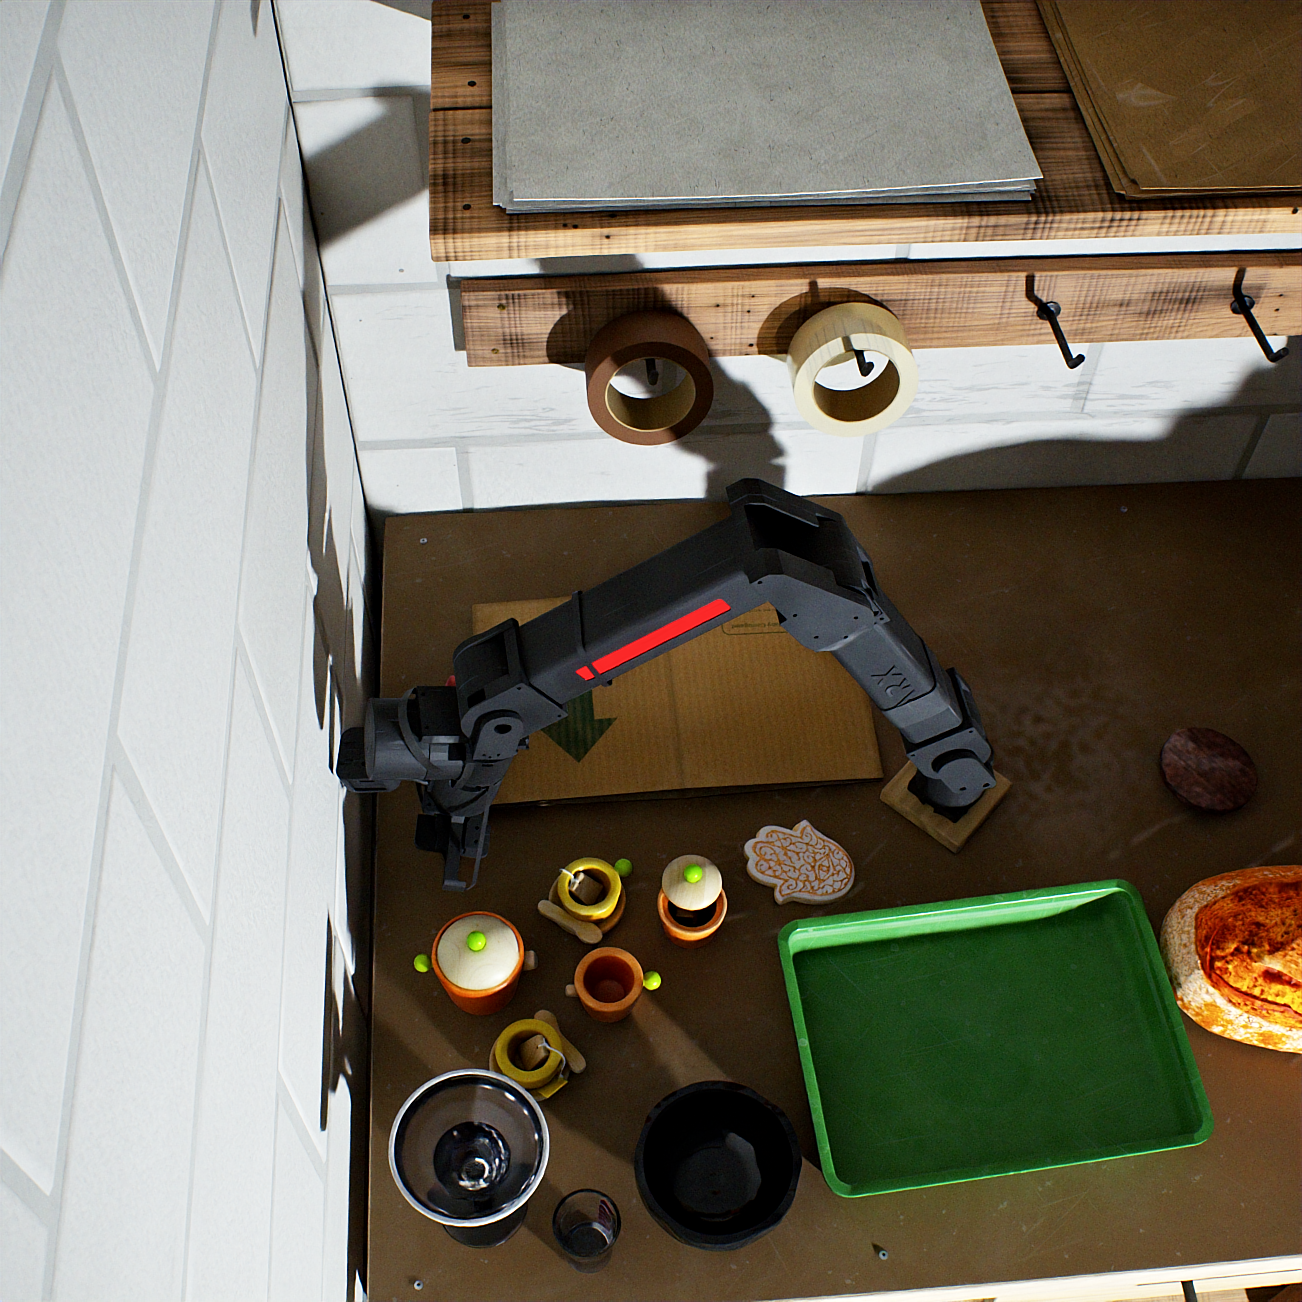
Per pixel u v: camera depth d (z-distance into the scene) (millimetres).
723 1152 1274
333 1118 1224
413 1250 1247
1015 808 1473
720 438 1604
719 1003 1365
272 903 1032
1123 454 1660
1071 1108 1310
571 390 1537
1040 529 1657
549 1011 1360
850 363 1532
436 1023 1353
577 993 1329
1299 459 1685
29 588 586
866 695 1526
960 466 1660
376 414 1545
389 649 1568
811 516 1159
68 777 620
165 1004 750
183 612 829
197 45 920
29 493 591
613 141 1077
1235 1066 1334
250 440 1035
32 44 612
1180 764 1474
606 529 1653
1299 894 1319
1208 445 1657
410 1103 1169
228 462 962
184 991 787
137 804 725
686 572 1136
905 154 1070
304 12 1193
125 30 756
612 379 1528
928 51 1136
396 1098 1316
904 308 1448
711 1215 1245
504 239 1046
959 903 1369
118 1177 655
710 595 1127
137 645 736
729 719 1504
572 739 1492
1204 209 1063
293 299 1234
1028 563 1632
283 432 1161
